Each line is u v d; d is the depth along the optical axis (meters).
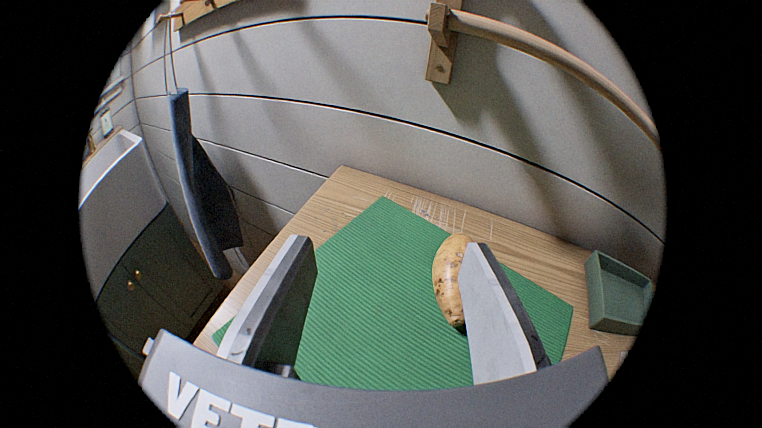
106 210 0.359
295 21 0.273
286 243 0.085
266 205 0.599
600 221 0.268
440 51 0.231
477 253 0.081
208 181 0.610
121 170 0.399
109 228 0.378
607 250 0.284
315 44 0.291
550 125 0.238
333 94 0.336
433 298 0.243
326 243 0.286
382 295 0.243
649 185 0.175
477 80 0.248
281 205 0.569
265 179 0.531
